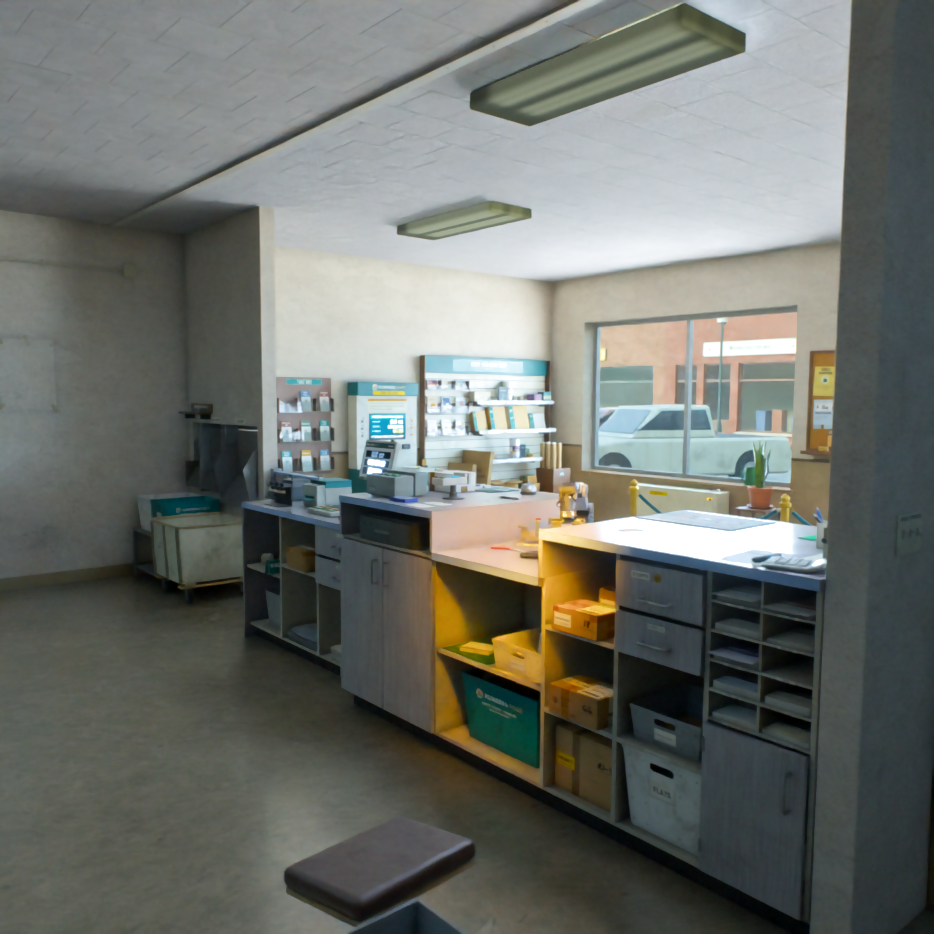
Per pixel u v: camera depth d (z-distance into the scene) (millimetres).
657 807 2865
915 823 2548
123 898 2678
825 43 3442
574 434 10458
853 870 2304
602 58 3413
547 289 10561
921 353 2338
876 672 2300
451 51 3544
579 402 10366
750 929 2541
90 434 7210
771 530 3170
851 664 2277
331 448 8719
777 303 8290
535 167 5327
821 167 5287
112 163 5293
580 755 3143
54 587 6987
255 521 5568
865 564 2233
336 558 4623
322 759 3711
